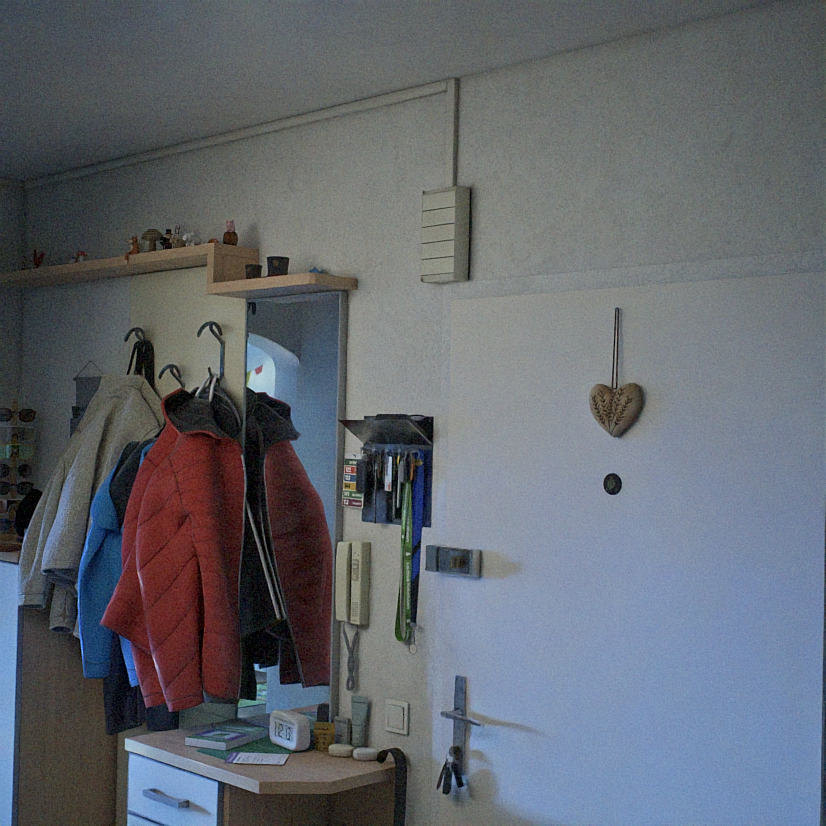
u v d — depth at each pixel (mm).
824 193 2485
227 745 3312
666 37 2748
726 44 2645
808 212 2507
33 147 4059
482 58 2996
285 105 3467
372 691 3315
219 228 3827
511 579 2977
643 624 2721
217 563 3423
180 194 3970
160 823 3322
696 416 2646
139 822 3389
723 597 2590
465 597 3074
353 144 3427
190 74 3188
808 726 2454
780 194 2550
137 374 4045
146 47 2972
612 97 2842
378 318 3340
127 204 4174
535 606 2925
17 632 3862
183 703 3390
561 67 2944
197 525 3440
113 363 4204
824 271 2476
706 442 2628
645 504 2726
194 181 3921
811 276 2477
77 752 4008
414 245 3256
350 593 3365
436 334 3194
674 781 2657
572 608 2852
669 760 2667
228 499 3581
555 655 2881
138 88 3330
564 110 2934
